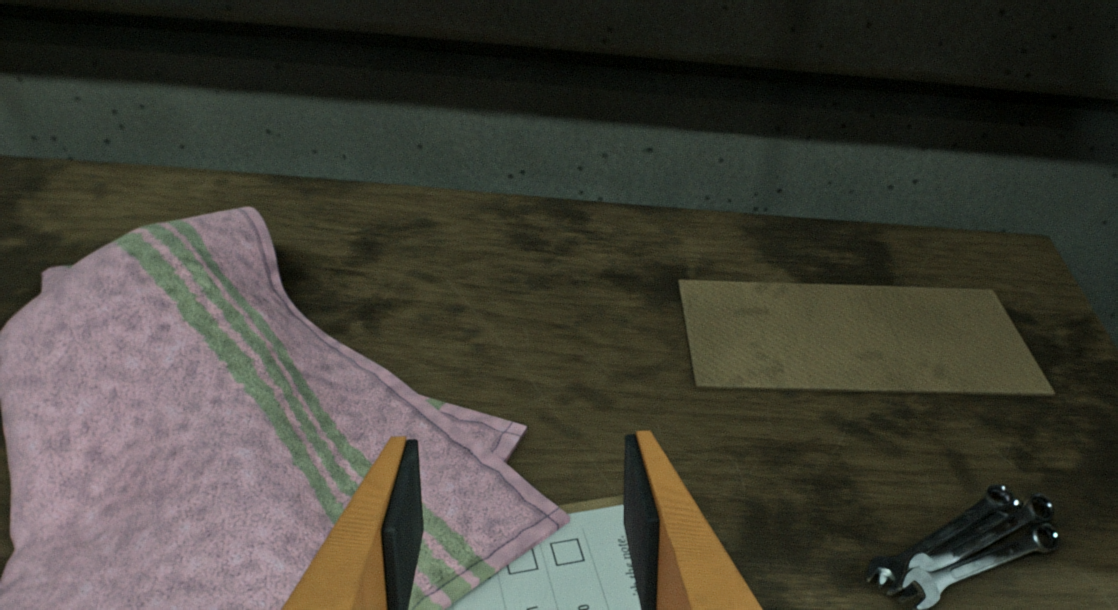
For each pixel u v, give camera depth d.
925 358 0.613
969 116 0.708
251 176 0.713
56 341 0.457
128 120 0.704
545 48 0.682
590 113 0.702
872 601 0.463
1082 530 0.512
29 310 0.467
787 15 0.656
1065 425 0.579
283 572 0.405
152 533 0.411
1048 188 0.746
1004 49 0.672
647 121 0.707
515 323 0.606
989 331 0.643
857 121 0.708
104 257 0.497
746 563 0.473
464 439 0.510
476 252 0.664
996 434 0.566
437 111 0.701
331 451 0.487
